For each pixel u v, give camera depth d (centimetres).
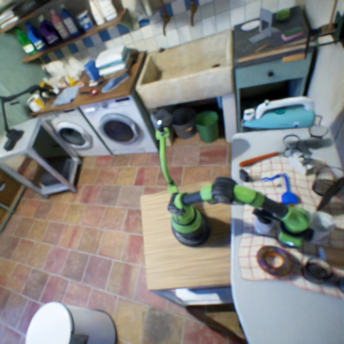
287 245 70.0
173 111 253.9
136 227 202.6
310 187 83.2
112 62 195.5
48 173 271.3
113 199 234.1
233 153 106.3
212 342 134.1
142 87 182.4
